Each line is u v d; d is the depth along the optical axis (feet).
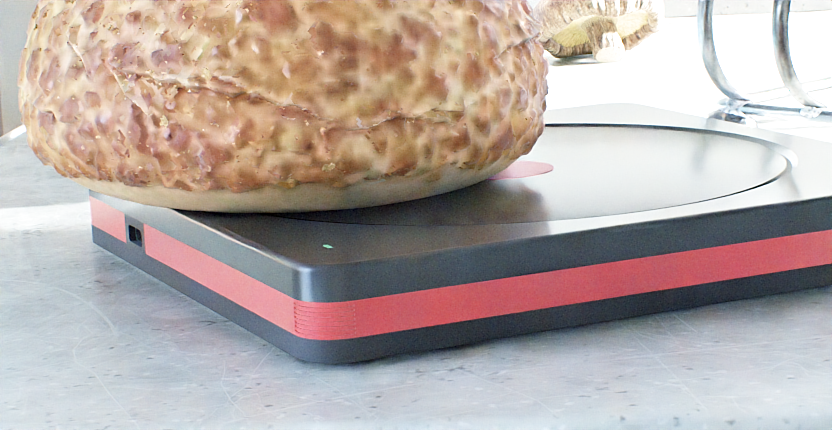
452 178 1.399
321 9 1.329
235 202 1.359
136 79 1.341
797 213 1.346
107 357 1.290
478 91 1.382
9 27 3.105
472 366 1.227
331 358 1.235
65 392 1.216
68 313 1.410
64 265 1.562
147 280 1.498
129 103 1.346
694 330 1.282
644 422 1.114
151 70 1.335
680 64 2.520
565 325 1.290
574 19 2.548
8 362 1.290
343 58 1.324
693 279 1.322
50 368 1.271
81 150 1.378
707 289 1.327
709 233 1.322
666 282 1.314
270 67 1.318
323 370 1.235
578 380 1.186
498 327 1.272
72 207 1.794
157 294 1.452
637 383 1.174
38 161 2.046
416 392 1.179
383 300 1.238
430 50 1.352
